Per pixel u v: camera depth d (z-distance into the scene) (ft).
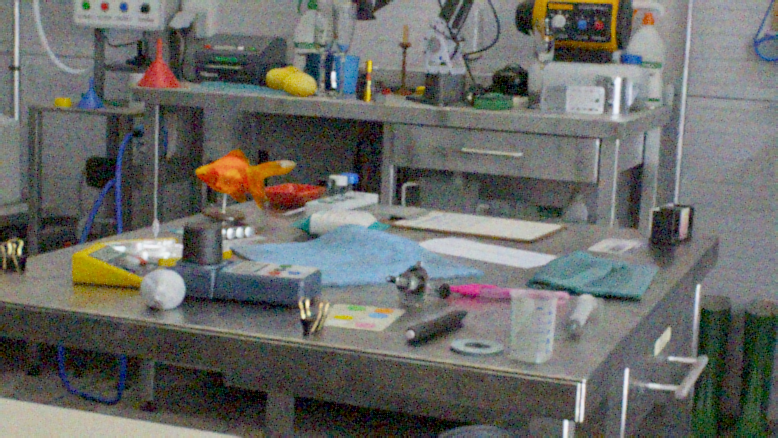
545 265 5.399
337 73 12.014
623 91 11.035
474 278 5.340
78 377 13.132
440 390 4.087
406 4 13.101
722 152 12.237
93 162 13.090
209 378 13.372
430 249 5.901
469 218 6.787
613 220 10.526
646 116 11.064
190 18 12.770
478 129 10.731
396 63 13.215
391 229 6.432
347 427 12.014
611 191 10.474
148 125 11.825
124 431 2.452
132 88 11.722
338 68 11.987
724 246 12.339
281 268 4.783
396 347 4.198
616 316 4.774
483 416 4.877
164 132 12.662
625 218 12.624
